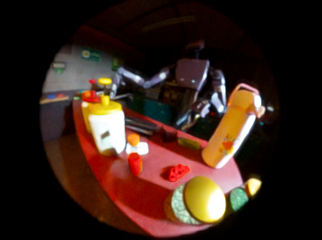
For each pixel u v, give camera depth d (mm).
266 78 754
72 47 587
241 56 963
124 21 832
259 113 115
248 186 67
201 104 374
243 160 998
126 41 1437
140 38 1500
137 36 1404
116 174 184
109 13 559
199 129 1441
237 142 193
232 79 1270
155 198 144
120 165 220
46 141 567
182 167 245
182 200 74
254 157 1204
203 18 589
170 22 810
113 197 118
